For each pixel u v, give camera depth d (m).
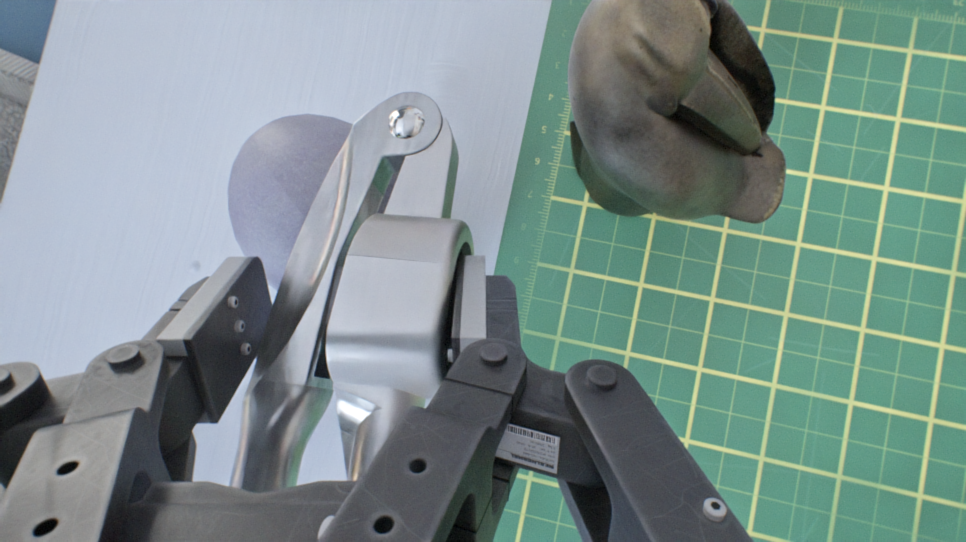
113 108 0.229
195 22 0.229
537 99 0.211
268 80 0.224
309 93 0.222
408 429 0.077
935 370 0.191
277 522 0.071
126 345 0.100
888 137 0.199
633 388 0.091
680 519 0.070
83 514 0.066
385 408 0.122
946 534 0.186
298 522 0.071
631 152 0.132
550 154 0.209
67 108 0.230
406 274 0.119
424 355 0.116
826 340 0.194
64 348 0.221
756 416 0.194
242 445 0.125
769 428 0.193
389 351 0.117
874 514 0.188
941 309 0.192
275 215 0.157
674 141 0.129
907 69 0.201
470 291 0.120
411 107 0.144
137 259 0.222
